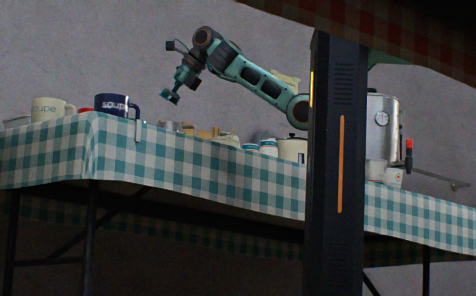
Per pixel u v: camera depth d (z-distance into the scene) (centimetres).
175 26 404.1
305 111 285.0
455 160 523.6
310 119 253.4
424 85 512.4
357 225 237.7
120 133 273.1
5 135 293.7
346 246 235.9
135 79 387.5
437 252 410.6
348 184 238.7
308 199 247.4
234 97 421.9
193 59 295.0
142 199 369.3
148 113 390.0
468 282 519.8
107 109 284.4
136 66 388.6
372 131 400.9
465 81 171.9
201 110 408.7
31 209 343.8
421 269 494.5
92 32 376.2
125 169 272.8
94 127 268.1
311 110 252.0
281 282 428.8
